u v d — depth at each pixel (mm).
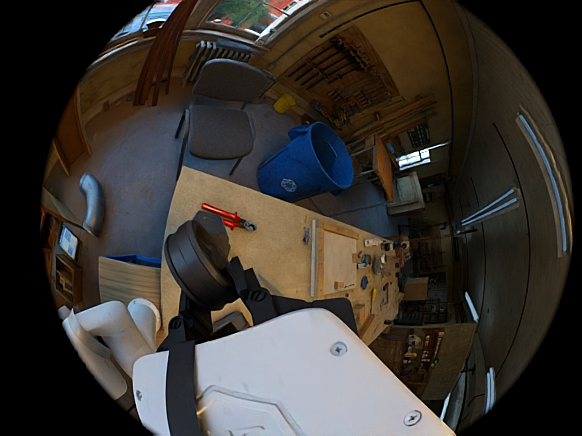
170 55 574
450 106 1729
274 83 1586
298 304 75
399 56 1137
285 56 1303
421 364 1901
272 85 1615
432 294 10036
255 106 1740
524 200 786
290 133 1227
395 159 3284
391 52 1110
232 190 518
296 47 1180
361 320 882
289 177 1321
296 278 652
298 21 791
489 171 1949
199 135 767
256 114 1736
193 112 730
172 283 321
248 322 456
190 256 76
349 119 2390
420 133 2707
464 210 5108
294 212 716
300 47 1183
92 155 376
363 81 1684
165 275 312
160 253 848
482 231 3067
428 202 8078
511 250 1306
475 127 1870
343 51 1220
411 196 4462
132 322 124
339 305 75
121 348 67
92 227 370
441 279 8569
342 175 1561
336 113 2394
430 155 3484
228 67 626
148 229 805
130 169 704
